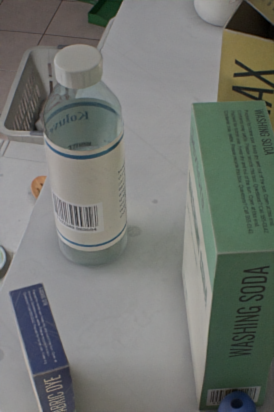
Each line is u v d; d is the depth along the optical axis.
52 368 0.475
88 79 0.513
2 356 0.601
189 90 0.803
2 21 3.653
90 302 0.635
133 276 0.651
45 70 3.158
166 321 0.624
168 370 0.596
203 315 0.508
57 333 0.491
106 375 0.592
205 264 0.477
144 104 0.788
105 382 0.589
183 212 0.696
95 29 3.604
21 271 0.653
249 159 0.471
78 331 0.617
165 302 0.635
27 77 3.053
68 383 0.494
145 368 0.597
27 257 0.663
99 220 0.608
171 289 0.644
